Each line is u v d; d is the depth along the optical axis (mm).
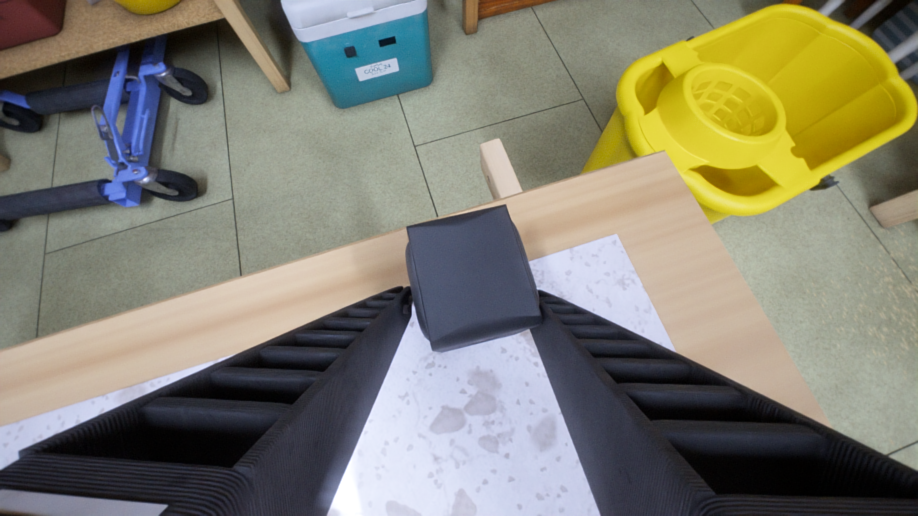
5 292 913
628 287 123
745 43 644
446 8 1213
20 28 802
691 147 484
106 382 118
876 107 561
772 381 112
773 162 481
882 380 773
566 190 137
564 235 131
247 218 963
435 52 1145
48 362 121
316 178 998
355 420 52
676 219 132
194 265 921
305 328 62
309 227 947
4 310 896
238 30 892
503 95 1076
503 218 81
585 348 53
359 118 1065
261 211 968
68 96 984
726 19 1157
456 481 105
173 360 120
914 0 999
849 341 804
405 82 1052
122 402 115
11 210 867
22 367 121
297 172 1007
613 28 1157
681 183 137
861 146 494
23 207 868
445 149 1017
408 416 111
